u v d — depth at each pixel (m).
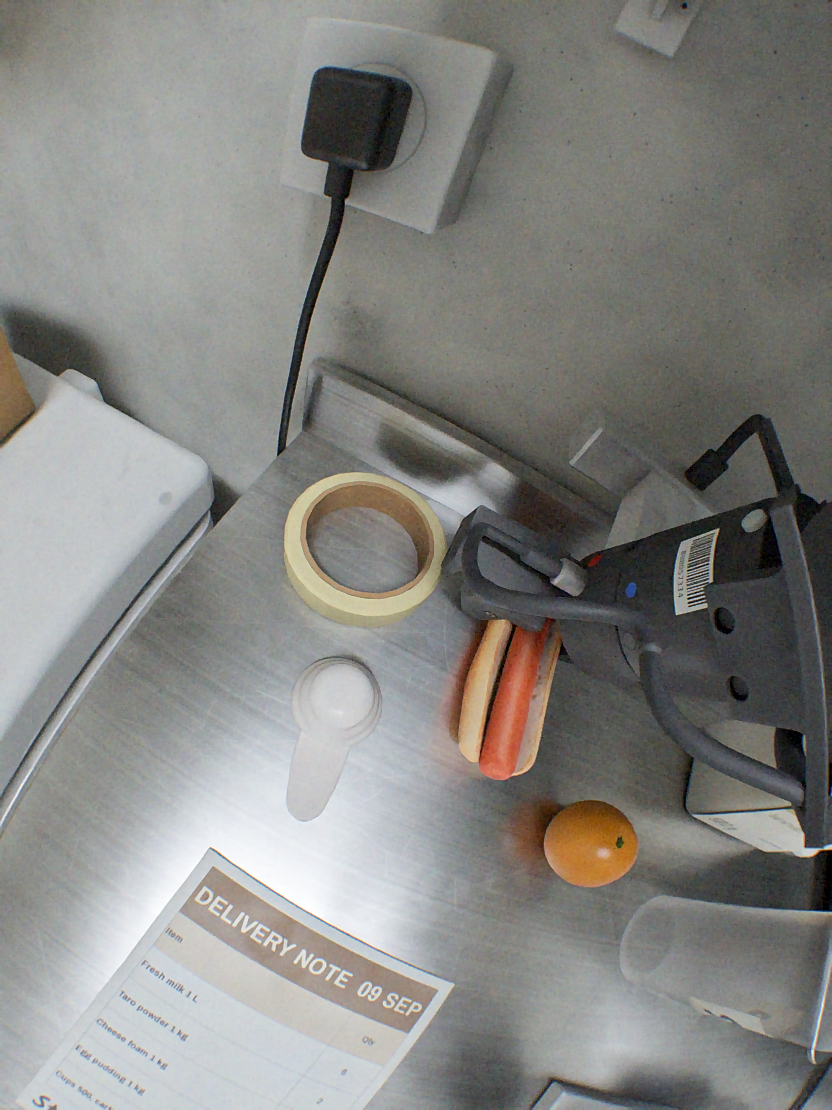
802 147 0.071
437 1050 0.131
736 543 0.082
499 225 0.161
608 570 0.135
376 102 0.095
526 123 0.117
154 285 0.265
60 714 0.218
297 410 0.320
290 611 0.233
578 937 0.176
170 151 0.169
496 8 0.078
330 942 0.153
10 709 0.165
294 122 0.122
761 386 0.157
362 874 0.175
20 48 0.096
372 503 0.275
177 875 0.152
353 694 0.189
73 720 0.171
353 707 0.186
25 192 0.209
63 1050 0.080
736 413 0.174
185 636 0.209
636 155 0.110
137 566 0.240
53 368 0.427
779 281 0.117
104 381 0.401
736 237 0.115
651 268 0.145
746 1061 0.124
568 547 0.274
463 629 0.255
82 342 0.359
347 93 0.094
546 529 0.271
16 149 0.171
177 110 0.145
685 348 0.165
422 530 0.260
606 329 0.179
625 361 0.186
